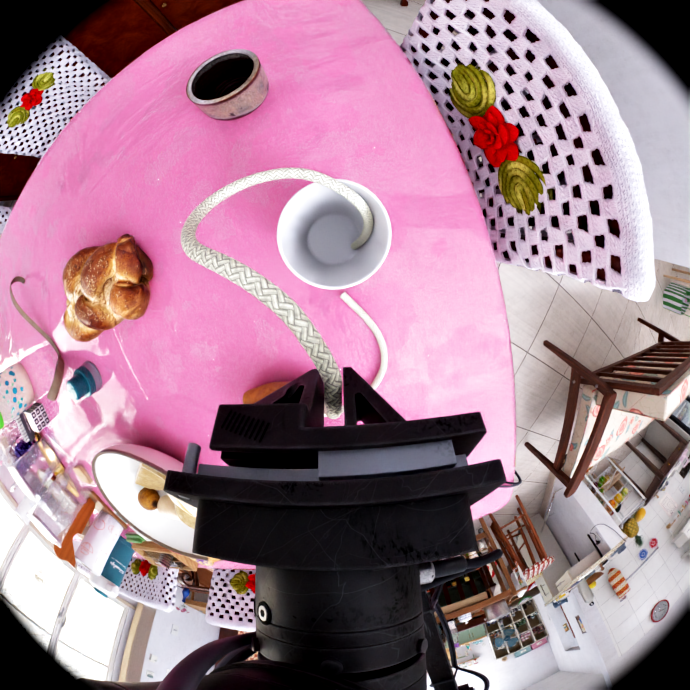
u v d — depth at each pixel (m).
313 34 0.181
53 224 0.231
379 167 0.273
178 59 0.164
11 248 0.206
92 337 0.284
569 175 0.174
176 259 0.295
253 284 0.098
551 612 2.136
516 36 0.086
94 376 0.326
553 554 1.454
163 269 0.298
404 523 0.060
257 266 0.310
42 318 0.288
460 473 0.065
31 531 0.432
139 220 0.268
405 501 0.064
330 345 0.351
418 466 0.070
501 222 0.319
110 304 0.248
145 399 0.365
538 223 0.252
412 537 0.057
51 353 0.317
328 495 0.064
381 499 0.062
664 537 0.721
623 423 0.972
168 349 0.338
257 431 0.078
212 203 0.145
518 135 0.204
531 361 1.271
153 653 0.585
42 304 0.279
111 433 0.389
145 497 0.388
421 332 0.352
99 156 0.210
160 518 0.434
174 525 0.443
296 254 0.234
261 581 0.057
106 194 0.241
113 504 0.355
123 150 0.219
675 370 0.518
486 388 0.380
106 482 0.350
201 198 0.271
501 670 1.732
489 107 0.209
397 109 0.237
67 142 0.166
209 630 1.278
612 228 0.159
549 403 1.394
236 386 0.364
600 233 0.169
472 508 0.497
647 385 0.561
